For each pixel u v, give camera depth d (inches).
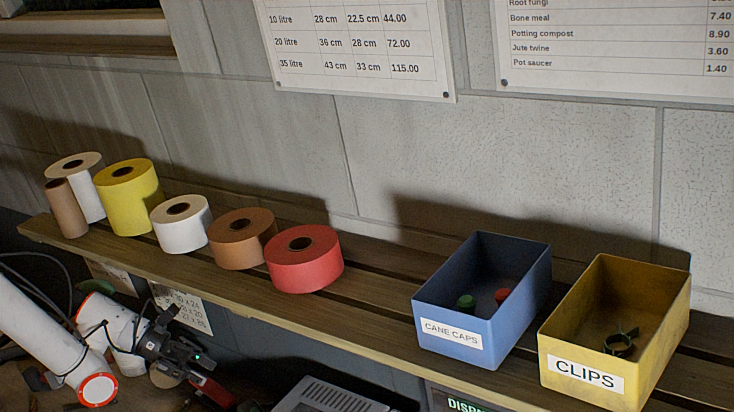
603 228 32.84
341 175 42.07
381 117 37.70
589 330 31.99
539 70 30.20
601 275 32.76
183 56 45.40
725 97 26.17
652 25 26.42
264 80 41.86
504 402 29.98
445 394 35.83
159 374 63.61
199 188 52.48
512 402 29.66
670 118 28.25
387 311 36.75
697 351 30.02
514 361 31.46
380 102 37.19
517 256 35.22
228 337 62.35
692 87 26.70
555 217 34.17
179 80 47.01
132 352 59.18
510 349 31.92
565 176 32.63
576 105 30.44
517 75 30.97
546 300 34.42
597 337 31.49
